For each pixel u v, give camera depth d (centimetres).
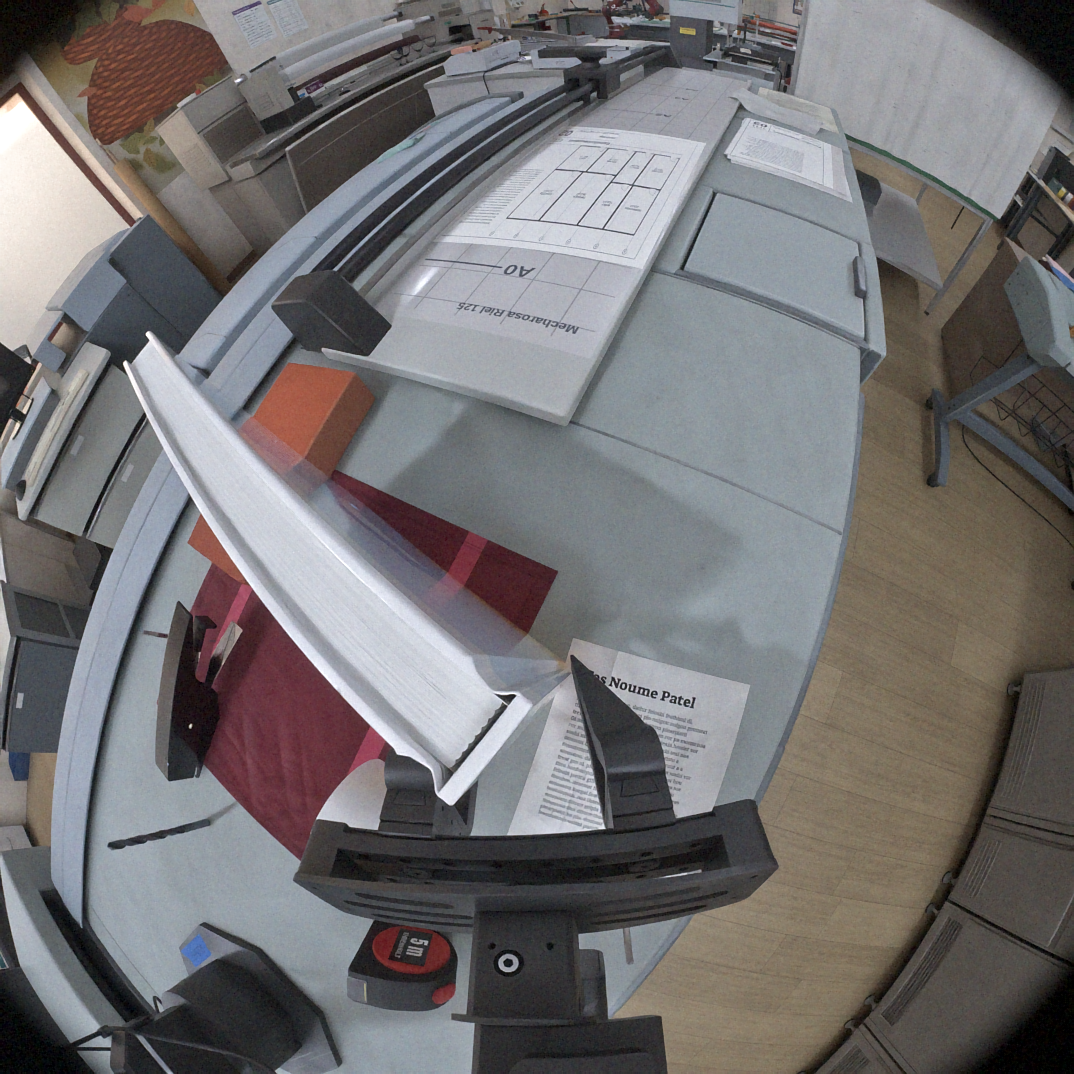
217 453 8.4
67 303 85.6
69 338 113.9
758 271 34.6
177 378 10.1
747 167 42.5
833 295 32.4
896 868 79.4
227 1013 13.2
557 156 44.2
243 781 26.2
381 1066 15.5
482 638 8.3
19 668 73.1
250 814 25.2
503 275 35.6
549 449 31.2
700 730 23.4
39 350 82.2
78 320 94.3
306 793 25.4
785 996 69.9
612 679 25.3
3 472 77.7
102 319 105.3
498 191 42.1
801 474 27.4
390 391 35.7
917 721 96.5
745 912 88.4
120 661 32.2
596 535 28.5
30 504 74.7
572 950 7.4
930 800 84.9
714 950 85.0
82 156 88.4
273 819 24.9
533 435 31.8
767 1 258.9
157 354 11.2
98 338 107.4
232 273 246.6
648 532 28.0
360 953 16.4
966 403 97.7
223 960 19.4
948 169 71.4
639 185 38.9
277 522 7.4
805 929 80.3
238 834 24.8
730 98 51.5
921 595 109.6
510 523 29.8
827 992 65.4
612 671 25.5
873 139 86.4
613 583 27.3
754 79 89.7
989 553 106.2
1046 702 63.4
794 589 25.0
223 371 39.4
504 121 41.3
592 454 30.5
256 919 21.9
